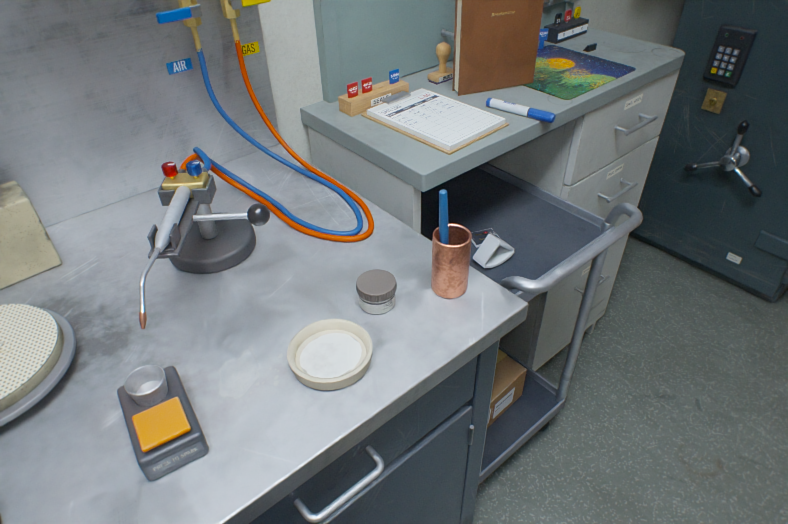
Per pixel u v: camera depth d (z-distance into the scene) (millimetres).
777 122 1678
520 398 1482
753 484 1446
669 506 1403
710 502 1410
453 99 1082
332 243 801
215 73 906
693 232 2038
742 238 1909
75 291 728
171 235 597
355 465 657
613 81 1140
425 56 1192
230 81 930
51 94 767
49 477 520
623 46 1313
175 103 886
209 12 854
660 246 2215
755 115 1716
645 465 1493
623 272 2127
